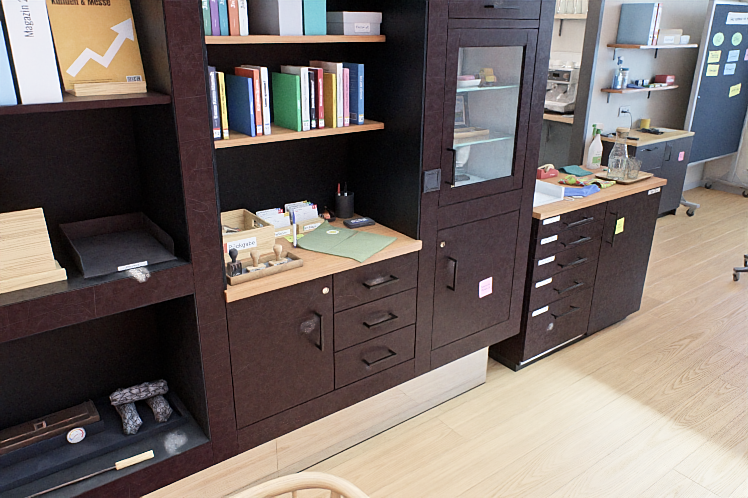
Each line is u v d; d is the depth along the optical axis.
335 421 2.443
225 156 2.204
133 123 1.918
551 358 3.242
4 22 1.359
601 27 4.815
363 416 2.537
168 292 1.723
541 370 3.129
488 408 2.815
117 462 1.838
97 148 1.883
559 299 3.050
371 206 2.477
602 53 4.925
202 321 1.819
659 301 3.925
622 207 3.158
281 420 2.131
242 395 1.995
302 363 2.113
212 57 2.067
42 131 1.777
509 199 2.542
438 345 2.545
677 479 2.390
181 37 1.537
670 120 5.918
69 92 1.593
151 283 1.684
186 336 1.937
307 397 2.176
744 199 6.253
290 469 2.368
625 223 3.227
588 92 4.962
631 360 3.232
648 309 3.813
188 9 1.527
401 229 2.344
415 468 2.432
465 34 2.120
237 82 1.988
